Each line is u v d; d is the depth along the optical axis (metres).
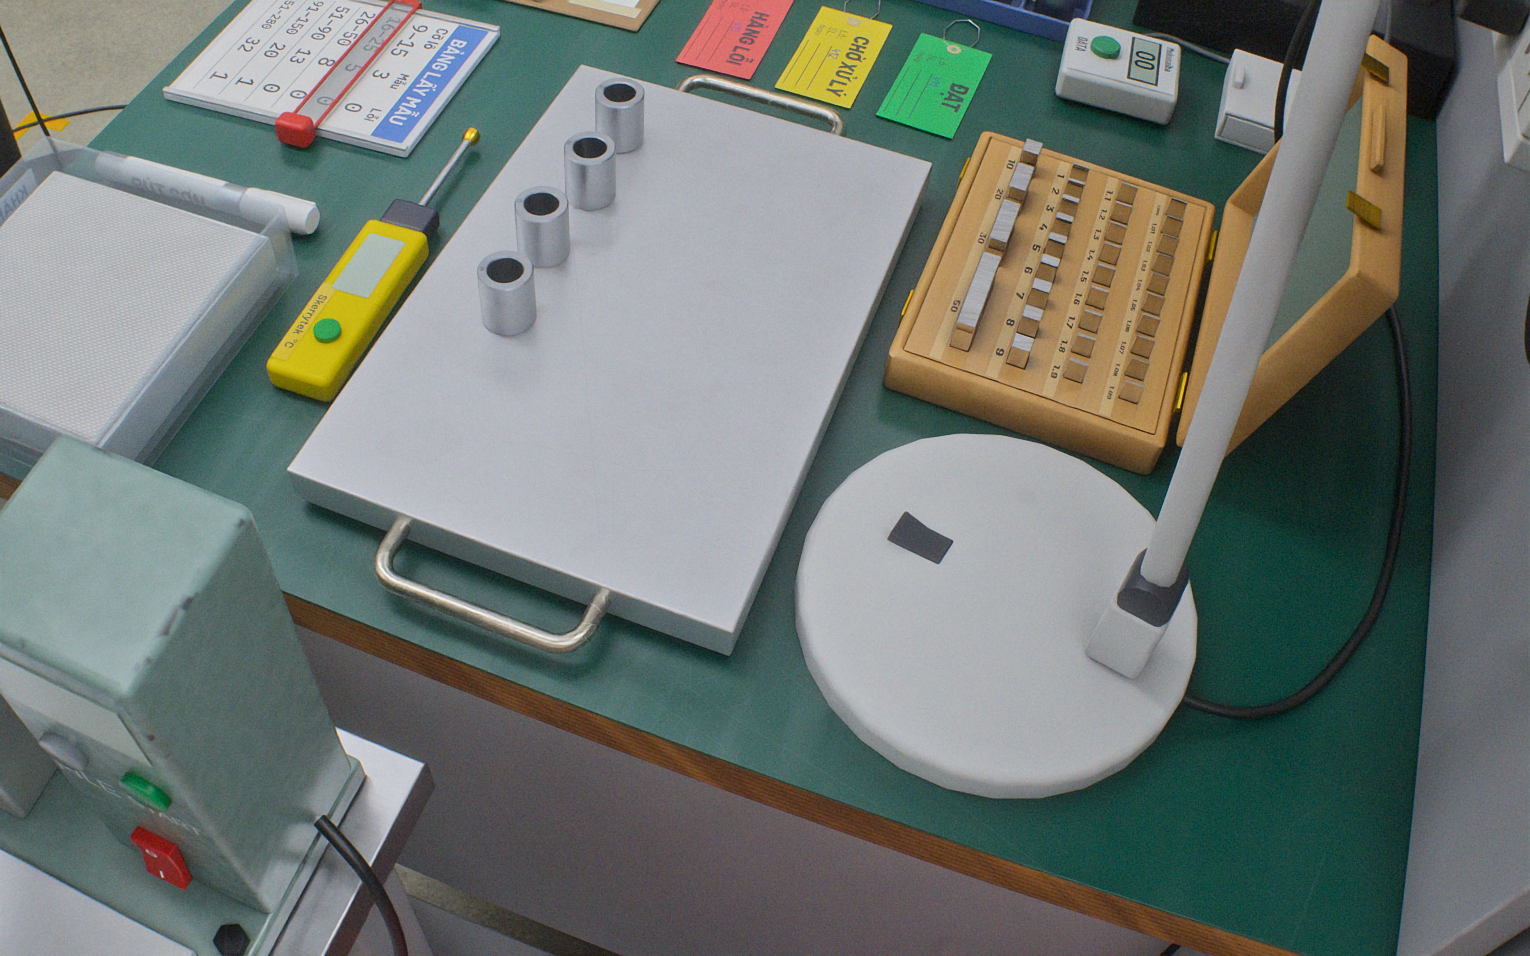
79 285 0.613
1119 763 0.524
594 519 0.558
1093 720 0.526
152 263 0.624
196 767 0.402
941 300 0.650
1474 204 0.690
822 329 0.630
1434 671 0.555
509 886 0.966
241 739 0.427
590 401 0.595
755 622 0.564
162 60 2.017
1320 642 0.575
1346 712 0.554
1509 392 0.565
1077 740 0.521
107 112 1.936
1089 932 0.685
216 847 0.440
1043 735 0.521
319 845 0.521
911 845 0.527
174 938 0.487
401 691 0.757
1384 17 0.797
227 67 0.755
